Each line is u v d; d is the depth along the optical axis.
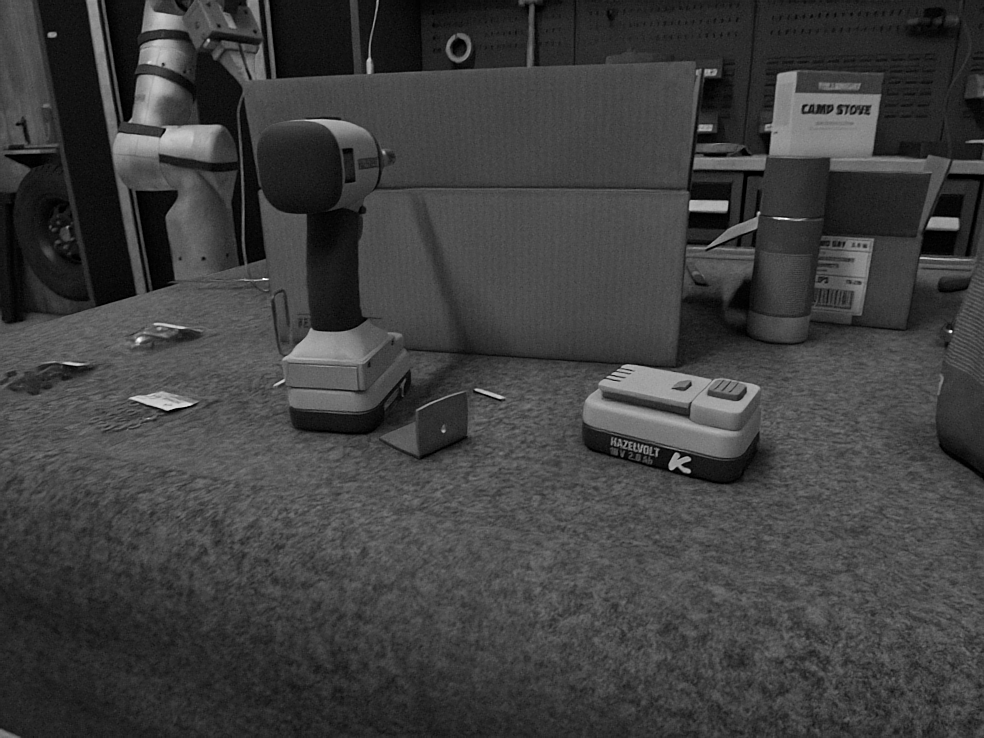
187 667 0.414
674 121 0.574
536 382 0.621
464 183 0.645
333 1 2.315
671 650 0.312
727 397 0.437
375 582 0.363
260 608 0.378
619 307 0.645
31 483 0.456
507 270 0.662
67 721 0.519
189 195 1.217
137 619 0.418
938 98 2.234
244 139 2.612
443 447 0.490
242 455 0.485
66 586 0.438
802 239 0.680
